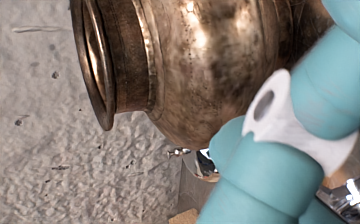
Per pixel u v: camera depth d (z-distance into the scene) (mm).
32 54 458
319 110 72
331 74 69
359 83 67
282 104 74
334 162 77
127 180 643
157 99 302
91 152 580
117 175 628
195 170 416
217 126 291
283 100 74
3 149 526
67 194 618
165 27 275
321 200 122
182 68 275
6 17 423
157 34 280
